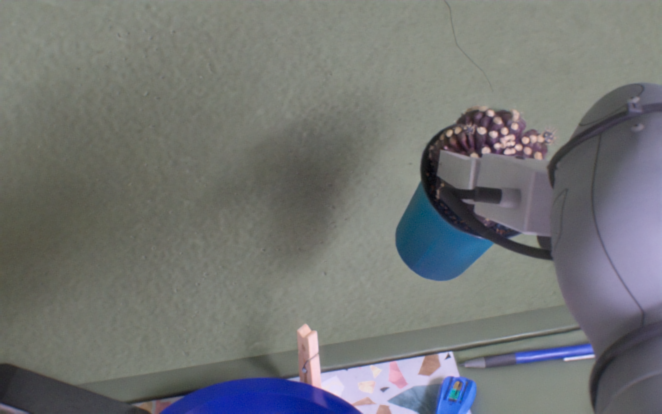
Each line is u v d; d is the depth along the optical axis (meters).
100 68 1.238
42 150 1.280
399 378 1.456
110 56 1.232
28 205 1.314
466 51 1.292
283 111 1.299
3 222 1.321
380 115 1.320
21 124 1.259
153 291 1.404
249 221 1.371
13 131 1.262
